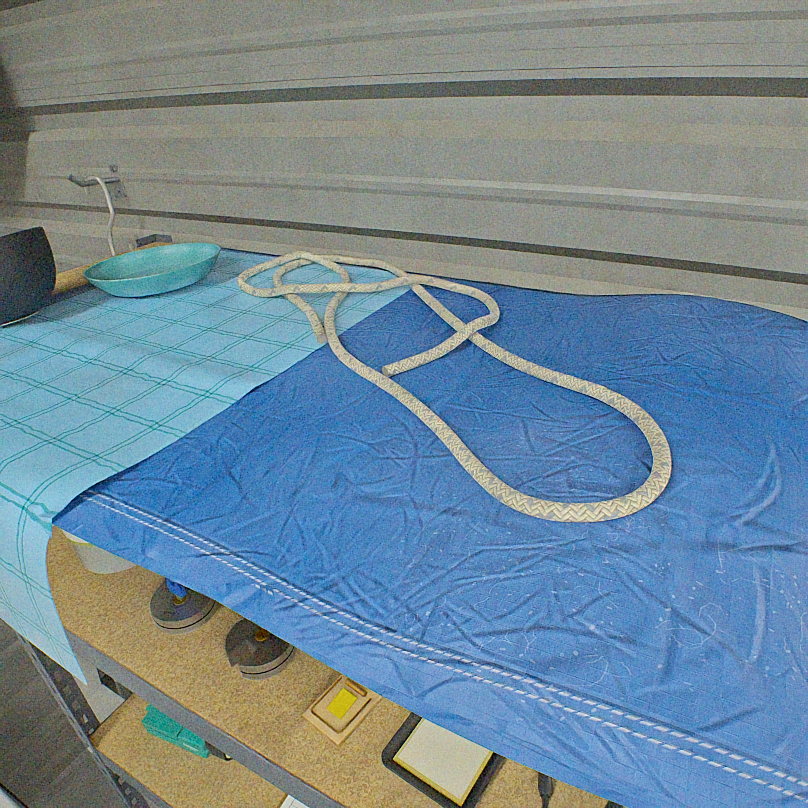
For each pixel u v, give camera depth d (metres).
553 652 0.213
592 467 0.301
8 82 0.886
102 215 0.949
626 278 0.587
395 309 0.548
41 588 0.317
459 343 0.457
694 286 0.558
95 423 0.390
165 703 0.574
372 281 0.621
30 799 1.623
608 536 0.257
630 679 0.201
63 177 0.923
